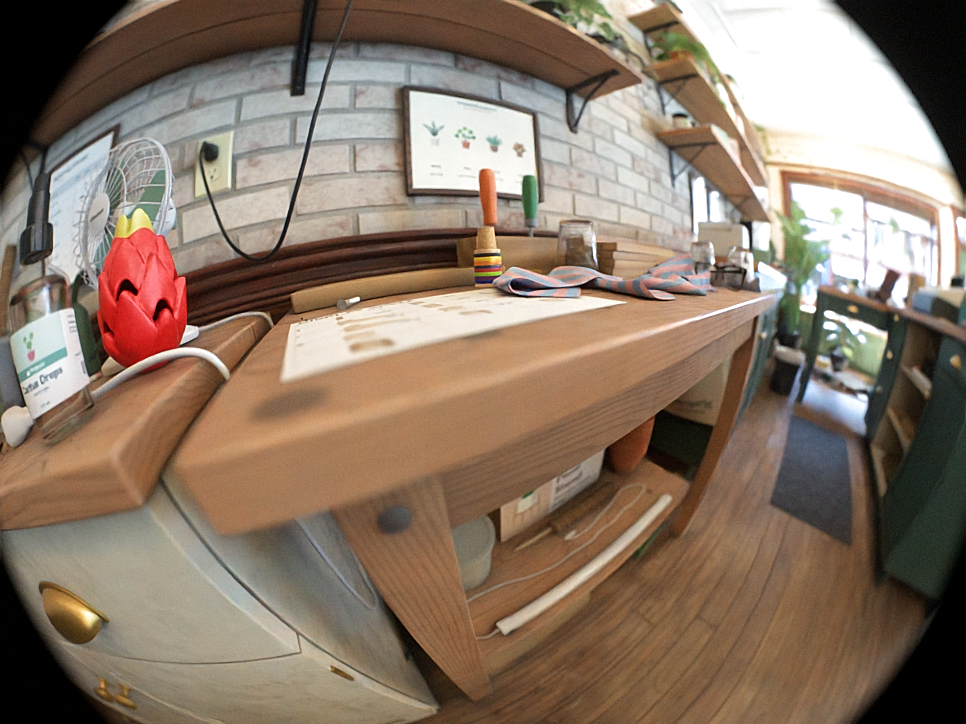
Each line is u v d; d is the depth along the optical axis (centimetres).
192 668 6.3
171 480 7.7
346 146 37.3
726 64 96.0
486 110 45.8
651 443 114.4
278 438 5.6
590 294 23.9
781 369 145.5
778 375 149.0
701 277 30.1
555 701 37.0
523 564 59.7
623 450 78.1
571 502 77.1
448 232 49.4
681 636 44.4
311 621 15.7
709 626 43.6
